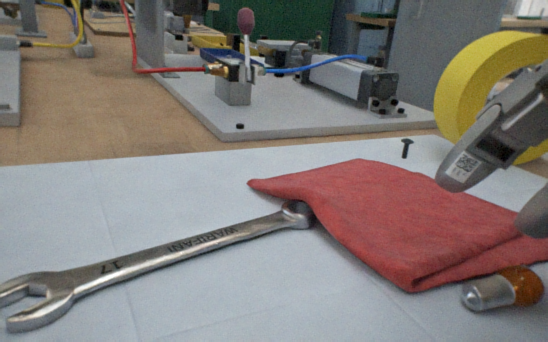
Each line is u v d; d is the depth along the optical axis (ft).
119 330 0.776
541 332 0.876
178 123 1.882
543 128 0.818
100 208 1.155
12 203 1.149
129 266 0.898
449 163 0.931
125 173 1.365
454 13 9.369
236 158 1.557
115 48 3.500
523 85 0.832
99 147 1.551
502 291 0.892
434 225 1.150
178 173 1.396
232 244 1.043
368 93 2.118
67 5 11.884
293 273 0.959
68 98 2.081
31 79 2.338
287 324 0.816
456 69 1.657
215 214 1.170
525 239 1.163
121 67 2.854
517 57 1.572
